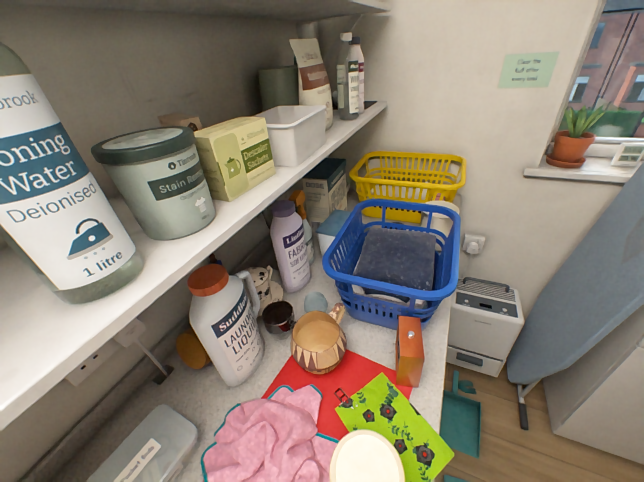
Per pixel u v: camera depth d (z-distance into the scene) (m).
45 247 0.241
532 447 1.186
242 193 0.477
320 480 0.441
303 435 0.479
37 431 0.468
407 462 0.470
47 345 0.245
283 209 0.690
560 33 0.843
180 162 0.334
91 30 0.446
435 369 0.601
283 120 0.707
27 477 0.458
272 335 0.707
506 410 1.312
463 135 1.104
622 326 0.914
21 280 0.326
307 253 0.827
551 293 1.147
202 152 0.419
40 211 0.228
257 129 0.477
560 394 1.215
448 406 1.343
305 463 0.454
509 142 1.055
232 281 0.530
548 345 1.059
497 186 1.159
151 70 0.542
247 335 0.576
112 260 0.282
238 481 0.448
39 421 0.469
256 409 0.532
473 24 0.910
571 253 1.092
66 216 0.241
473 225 1.296
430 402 0.547
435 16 0.937
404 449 0.484
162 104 0.574
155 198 0.334
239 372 0.584
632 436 1.041
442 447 0.485
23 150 0.209
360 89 0.896
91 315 0.271
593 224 1.095
